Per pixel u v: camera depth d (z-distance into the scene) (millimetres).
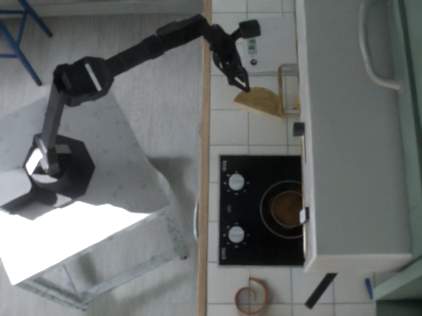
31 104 1767
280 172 1507
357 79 744
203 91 1600
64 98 1336
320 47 761
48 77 2658
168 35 1372
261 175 1507
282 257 1433
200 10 2723
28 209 1654
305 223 742
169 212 1700
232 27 1666
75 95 1310
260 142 1543
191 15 2737
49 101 1389
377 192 692
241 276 1427
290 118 1563
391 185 694
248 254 1439
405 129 693
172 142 2523
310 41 765
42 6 2693
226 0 1698
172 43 1385
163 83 2621
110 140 1715
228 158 1526
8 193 1615
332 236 677
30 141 1725
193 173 2472
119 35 2717
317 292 1331
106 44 2703
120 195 1657
